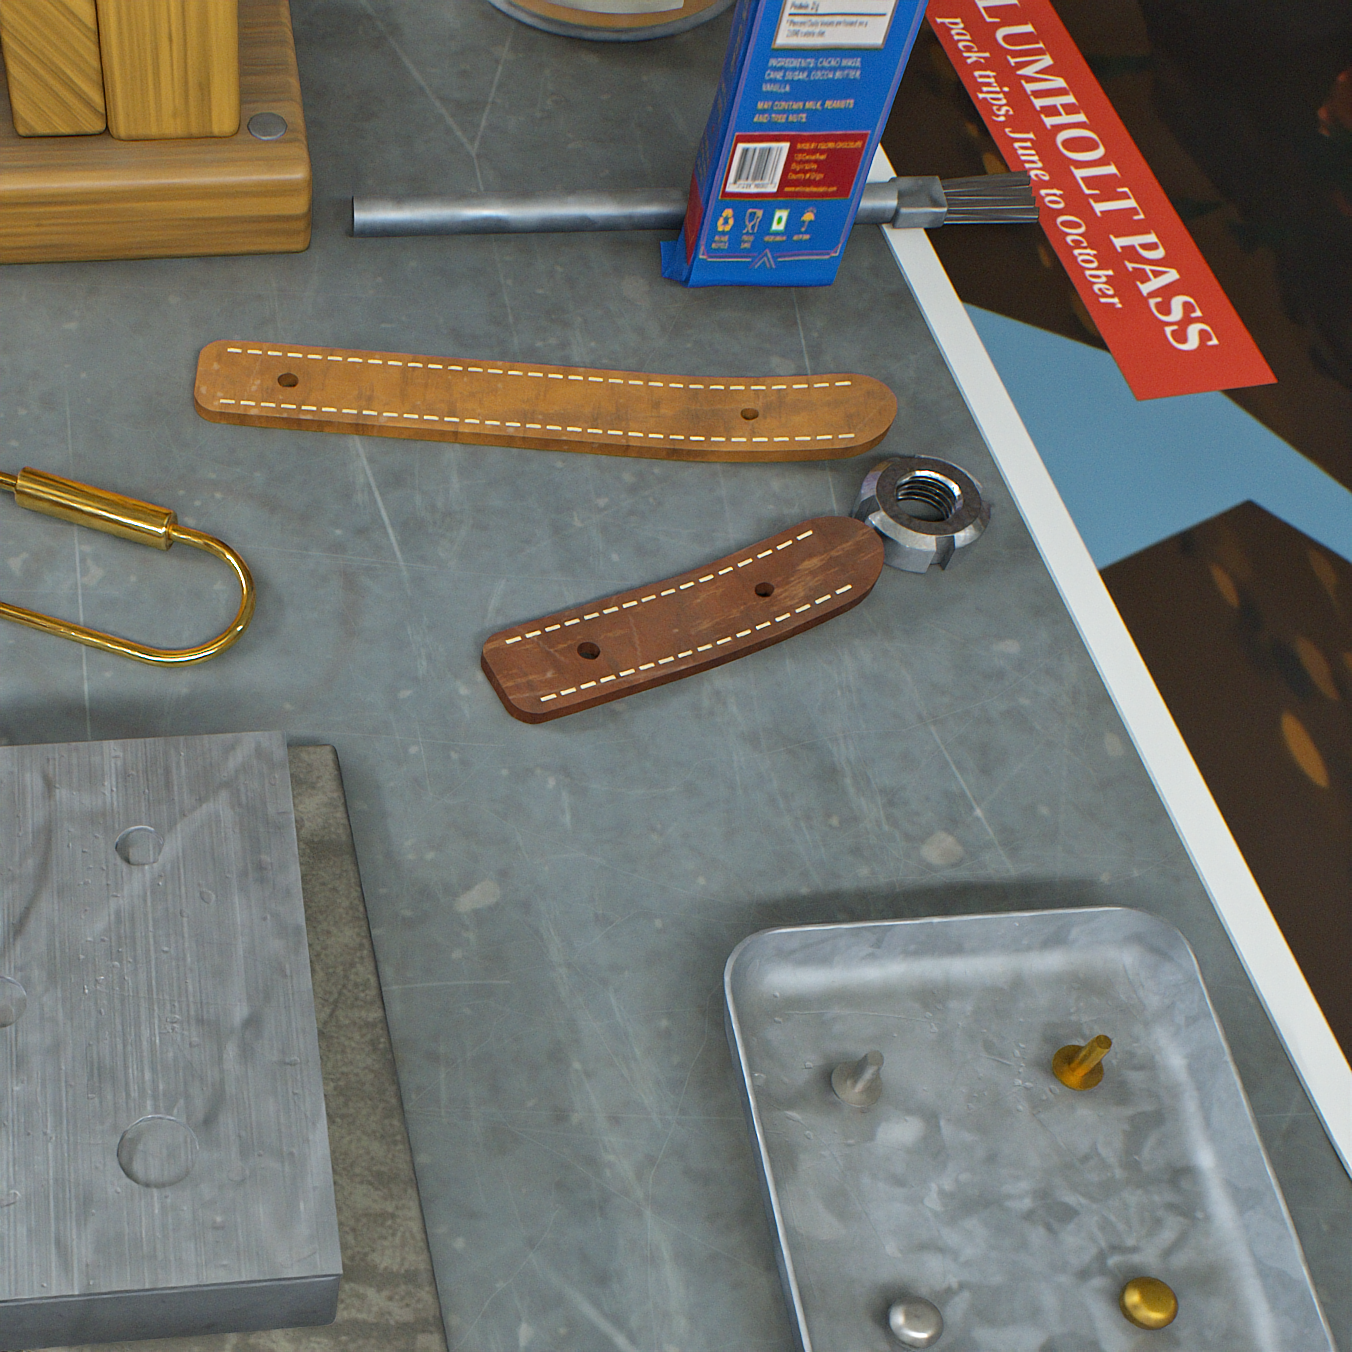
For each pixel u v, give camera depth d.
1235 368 0.349
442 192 0.367
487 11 0.393
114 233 0.347
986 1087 0.276
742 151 0.321
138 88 0.329
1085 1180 0.270
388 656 0.313
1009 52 0.390
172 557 0.321
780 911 0.292
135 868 0.255
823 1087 0.275
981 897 0.294
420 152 0.372
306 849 0.287
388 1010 0.282
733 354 0.348
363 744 0.304
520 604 0.319
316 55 0.385
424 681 0.311
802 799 0.302
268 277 0.354
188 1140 0.238
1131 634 0.318
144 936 0.250
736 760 0.305
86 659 0.311
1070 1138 0.273
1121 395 0.345
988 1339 0.258
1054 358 0.349
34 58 0.321
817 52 0.305
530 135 0.375
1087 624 0.319
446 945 0.287
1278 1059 0.282
